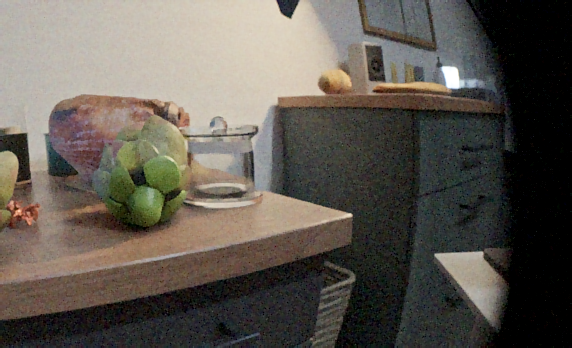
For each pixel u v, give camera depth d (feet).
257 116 3.425
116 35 3.150
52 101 3.156
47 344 1.172
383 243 2.305
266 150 3.485
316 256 1.284
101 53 3.154
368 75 3.034
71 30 3.097
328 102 2.719
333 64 3.492
